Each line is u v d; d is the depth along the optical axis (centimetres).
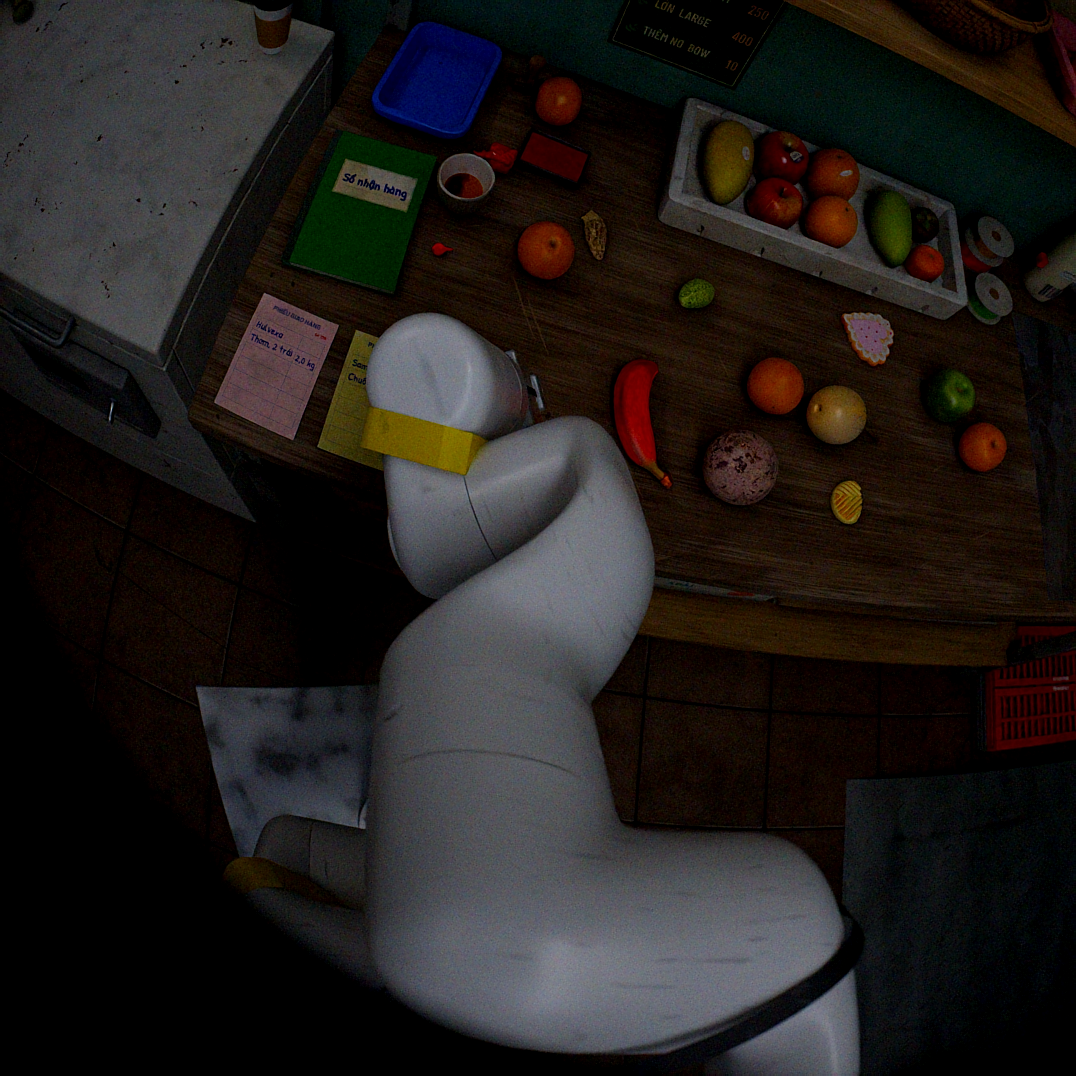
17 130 58.0
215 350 64.9
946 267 123.1
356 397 71.5
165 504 110.3
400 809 14.5
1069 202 131.3
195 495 108.6
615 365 89.6
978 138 120.8
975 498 103.8
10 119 57.7
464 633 22.3
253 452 63.8
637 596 30.0
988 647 160.9
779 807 137.8
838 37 106.9
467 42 102.4
